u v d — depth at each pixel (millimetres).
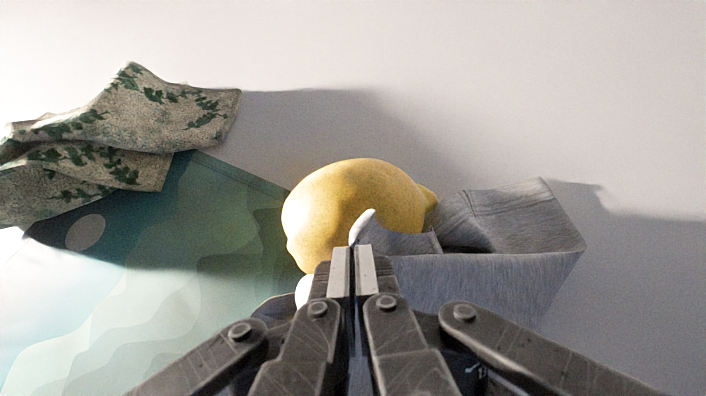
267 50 320
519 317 154
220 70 313
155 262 213
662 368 157
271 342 70
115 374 181
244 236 216
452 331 62
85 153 223
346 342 76
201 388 53
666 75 248
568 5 304
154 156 252
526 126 239
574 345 166
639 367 158
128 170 240
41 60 357
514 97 254
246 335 64
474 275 146
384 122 256
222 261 208
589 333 168
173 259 213
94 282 211
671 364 157
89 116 217
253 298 194
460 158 231
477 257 148
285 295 169
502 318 64
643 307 171
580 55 269
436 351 51
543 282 159
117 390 177
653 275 178
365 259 99
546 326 171
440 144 239
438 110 256
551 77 260
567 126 235
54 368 186
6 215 217
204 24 357
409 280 132
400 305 71
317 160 244
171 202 236
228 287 199
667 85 243
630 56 262
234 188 237
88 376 182
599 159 218
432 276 136
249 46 327
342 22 330
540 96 252
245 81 300
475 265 146
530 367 51
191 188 241
